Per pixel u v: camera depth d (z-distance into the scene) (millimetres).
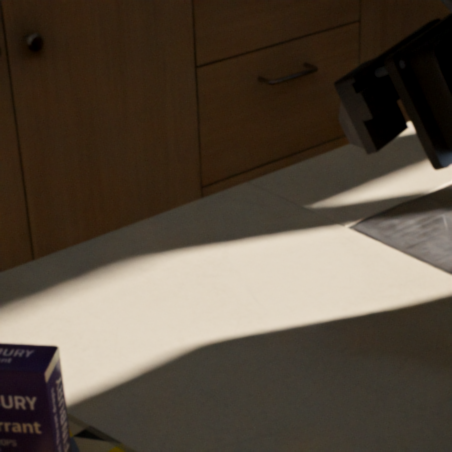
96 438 700
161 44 2207
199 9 2237
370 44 2585
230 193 1014
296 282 872
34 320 831
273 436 704
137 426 716
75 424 713
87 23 2083
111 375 767
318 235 939
